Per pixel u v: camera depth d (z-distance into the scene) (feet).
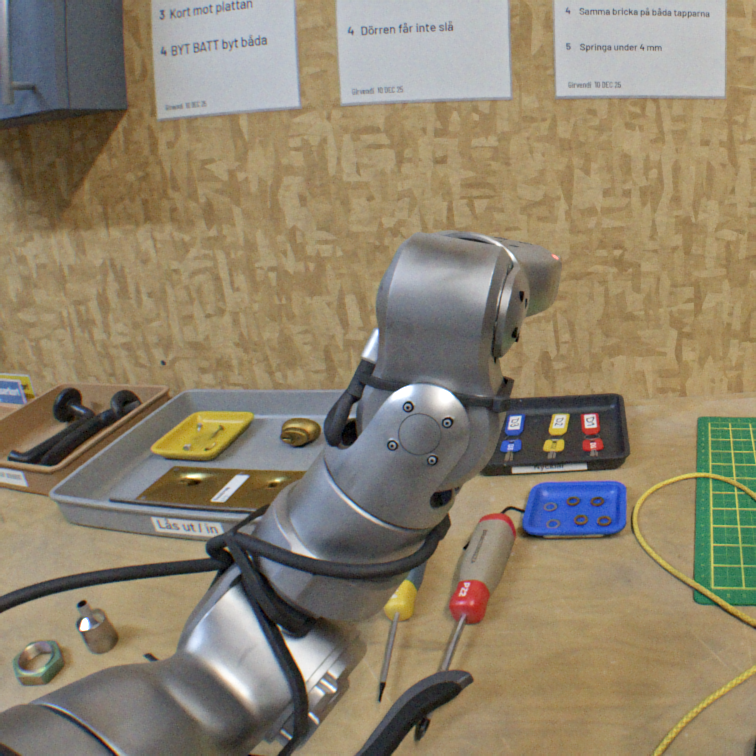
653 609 1.289
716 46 2.120
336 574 0.579
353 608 0.621
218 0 1.810
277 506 0.632
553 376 2.348
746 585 1.355
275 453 1.873
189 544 1.351
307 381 2.208
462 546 1.493
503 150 2.109
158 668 0.451
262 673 0.549
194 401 2.076
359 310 2.172
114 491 1.503
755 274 2.364
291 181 2.018
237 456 1.826
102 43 1.653
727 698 1.036
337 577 0.582
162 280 2.019
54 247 1.900
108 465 1.548
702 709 1.004
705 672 1.104
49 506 1.352
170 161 1.921
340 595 0.605
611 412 2.283
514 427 2.132
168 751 0.346
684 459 1.960
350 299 2.156
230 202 1.998
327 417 0.650
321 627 0.638
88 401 1.996
